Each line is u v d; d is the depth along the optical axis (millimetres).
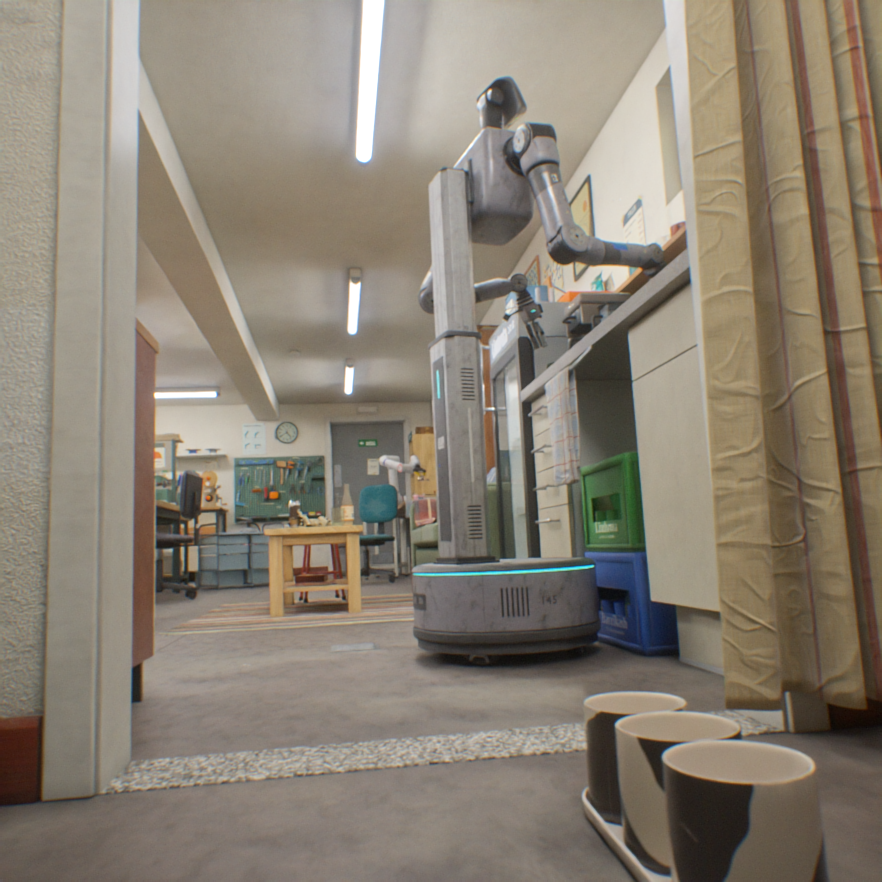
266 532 3525
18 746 972
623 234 3354
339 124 3436
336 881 699
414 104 3308
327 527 3569
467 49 2956
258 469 9636
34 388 1054
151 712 1505
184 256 4323
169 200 3637
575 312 2804
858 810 813
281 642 2573
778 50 1109
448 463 2050
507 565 1864
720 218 1086
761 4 1136
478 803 890
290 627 3046
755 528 1016
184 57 2925
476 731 1231
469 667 1871
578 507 2467
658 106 2984
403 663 1984
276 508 9597
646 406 1822
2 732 972
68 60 1116
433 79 3136
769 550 1015
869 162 1101
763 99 1134
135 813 911
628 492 1966
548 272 4512
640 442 1864
